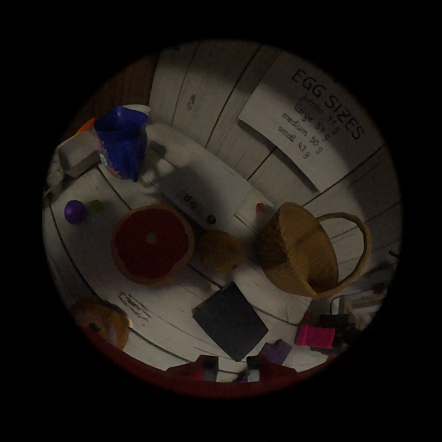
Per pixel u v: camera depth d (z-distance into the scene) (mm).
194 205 218
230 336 140
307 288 140
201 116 301
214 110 271
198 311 145
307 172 246
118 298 112
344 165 176
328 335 121
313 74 84
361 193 194
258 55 107
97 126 91
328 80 76
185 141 332
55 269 63
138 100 272
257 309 196
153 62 156
